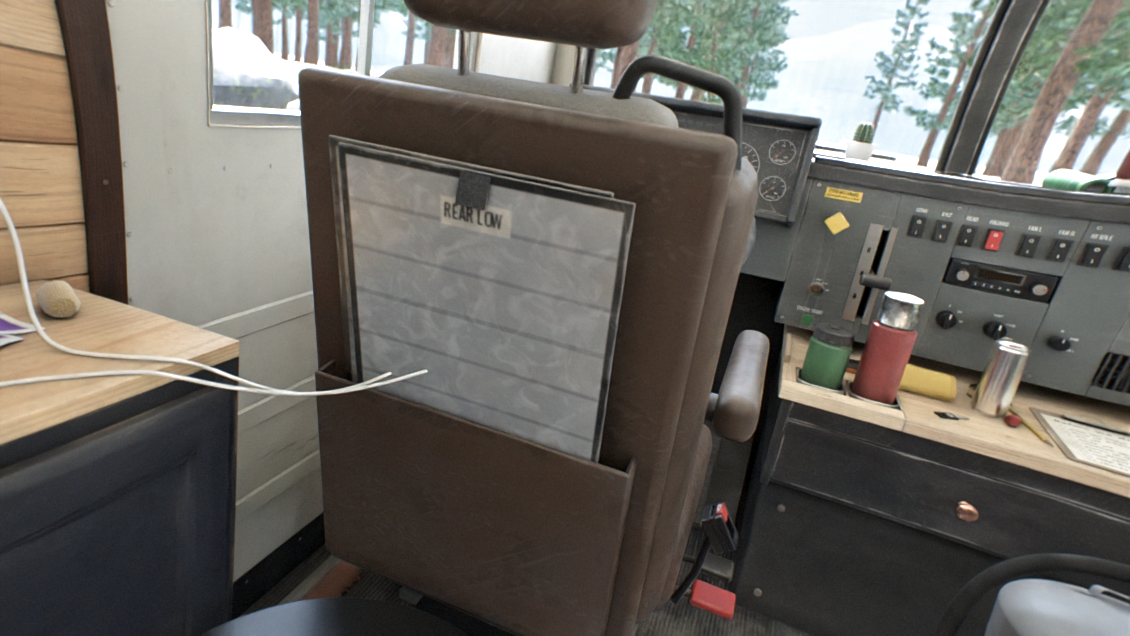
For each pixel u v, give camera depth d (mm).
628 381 636
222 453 676
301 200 1128
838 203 1478
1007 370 1280
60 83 743
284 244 1116
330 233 707
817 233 1507
